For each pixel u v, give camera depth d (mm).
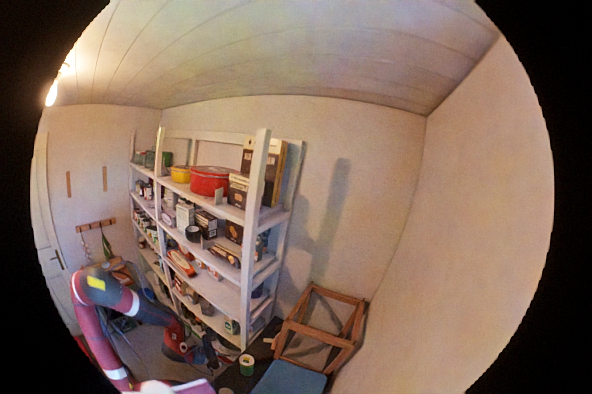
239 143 911
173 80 600
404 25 165
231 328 831
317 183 800
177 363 844
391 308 436
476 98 173
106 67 258
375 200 702
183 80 618
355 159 717
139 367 523
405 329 273
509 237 83
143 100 898
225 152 1005
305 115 781
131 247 1301
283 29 280
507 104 79
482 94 147
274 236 930
